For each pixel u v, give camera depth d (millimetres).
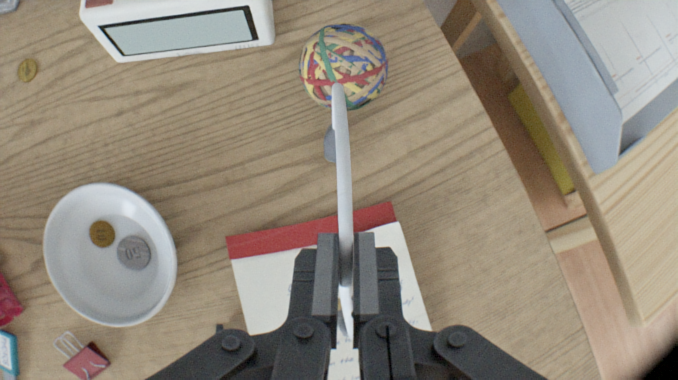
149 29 291
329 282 114
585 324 712
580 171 287
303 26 342
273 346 95
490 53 1123
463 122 295
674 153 275
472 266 242
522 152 978
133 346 220
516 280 232
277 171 286
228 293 243
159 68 330
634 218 254
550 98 317
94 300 228
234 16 290
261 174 285
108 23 281
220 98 315
